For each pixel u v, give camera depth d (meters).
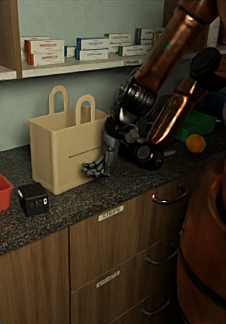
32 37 0.963
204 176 0.664
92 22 1.183
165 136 0.971
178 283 0.737
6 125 1.109
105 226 0.956
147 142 0.987
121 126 0.781
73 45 1.075
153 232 1.136
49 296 0.905
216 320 0.626
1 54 0.871
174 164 1.097
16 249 0.773
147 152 0.972
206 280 0.620
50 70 0.898
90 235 0.927
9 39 0.818
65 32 1.129
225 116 0.479
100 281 1.036
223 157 0.710
